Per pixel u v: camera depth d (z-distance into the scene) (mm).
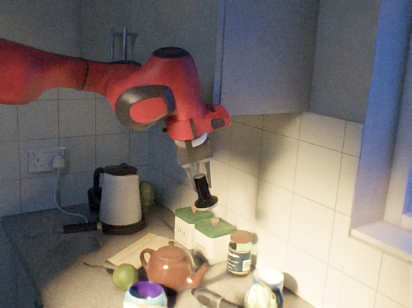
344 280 1126
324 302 1189
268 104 1105
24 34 1608
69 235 1573
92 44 1609
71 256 1425
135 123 838
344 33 1073
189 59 843
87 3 1619
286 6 1069
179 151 942
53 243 1506
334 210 1135
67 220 1699
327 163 1142
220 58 998
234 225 1499
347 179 1093
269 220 1348
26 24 1605
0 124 1623
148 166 2002
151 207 1879
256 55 1051
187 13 1068
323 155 1151
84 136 1811
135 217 1630
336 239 1137
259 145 1358
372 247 1050
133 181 1604
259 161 1364
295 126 1226
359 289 1089
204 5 1006
